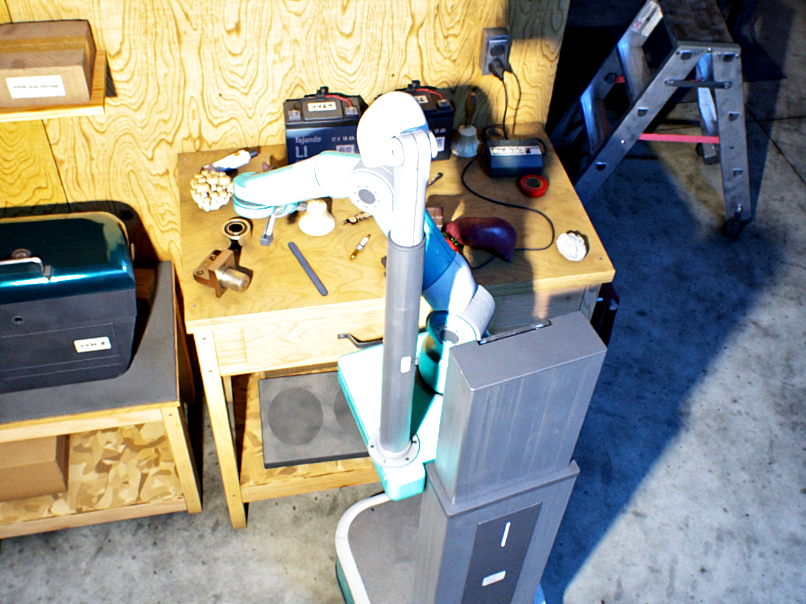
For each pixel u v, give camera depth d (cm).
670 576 242.4
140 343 218.7
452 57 210.3
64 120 201.7
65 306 188.7
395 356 133.6
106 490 241.1
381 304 186.3
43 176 211.6
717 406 282.3
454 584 170.7
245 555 240.9
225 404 204.6
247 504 251.3
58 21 184.4
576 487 259.9
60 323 192.1
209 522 247.0
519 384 129.5
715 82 291.1
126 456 248.6
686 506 257.3
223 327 181.6
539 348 131.5
